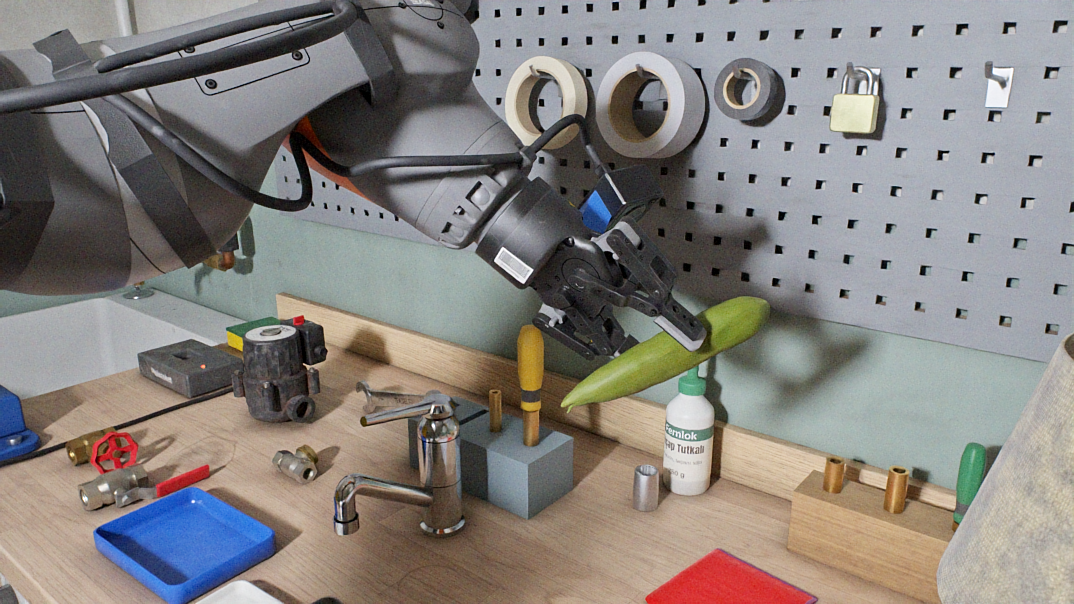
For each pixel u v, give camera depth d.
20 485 0.969
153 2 1.622
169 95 0.412
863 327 0.846
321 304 1.480
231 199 0.441
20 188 0.349
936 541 0.734
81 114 0.381
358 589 0.774
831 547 0.805
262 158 0.446
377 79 0.470
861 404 0.867
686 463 0.930
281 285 1.564
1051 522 0.392
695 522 0.889
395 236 1.272
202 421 1.146
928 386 0.817
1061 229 0.692
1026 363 0.754
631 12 0.909
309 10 0.441
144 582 0.771
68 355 1.807
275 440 1.087
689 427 0.917
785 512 0.909
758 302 0.584
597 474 0.995
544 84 1.012
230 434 1.105
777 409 0.934
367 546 0.844
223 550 0.832
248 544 0.843
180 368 1.237
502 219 0.542
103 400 1.220
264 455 1.045
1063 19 0.657
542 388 1.147
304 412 1.129
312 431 1.114
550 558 0.823
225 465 1.018
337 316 1.435
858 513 0.777
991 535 0.431
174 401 1.216
